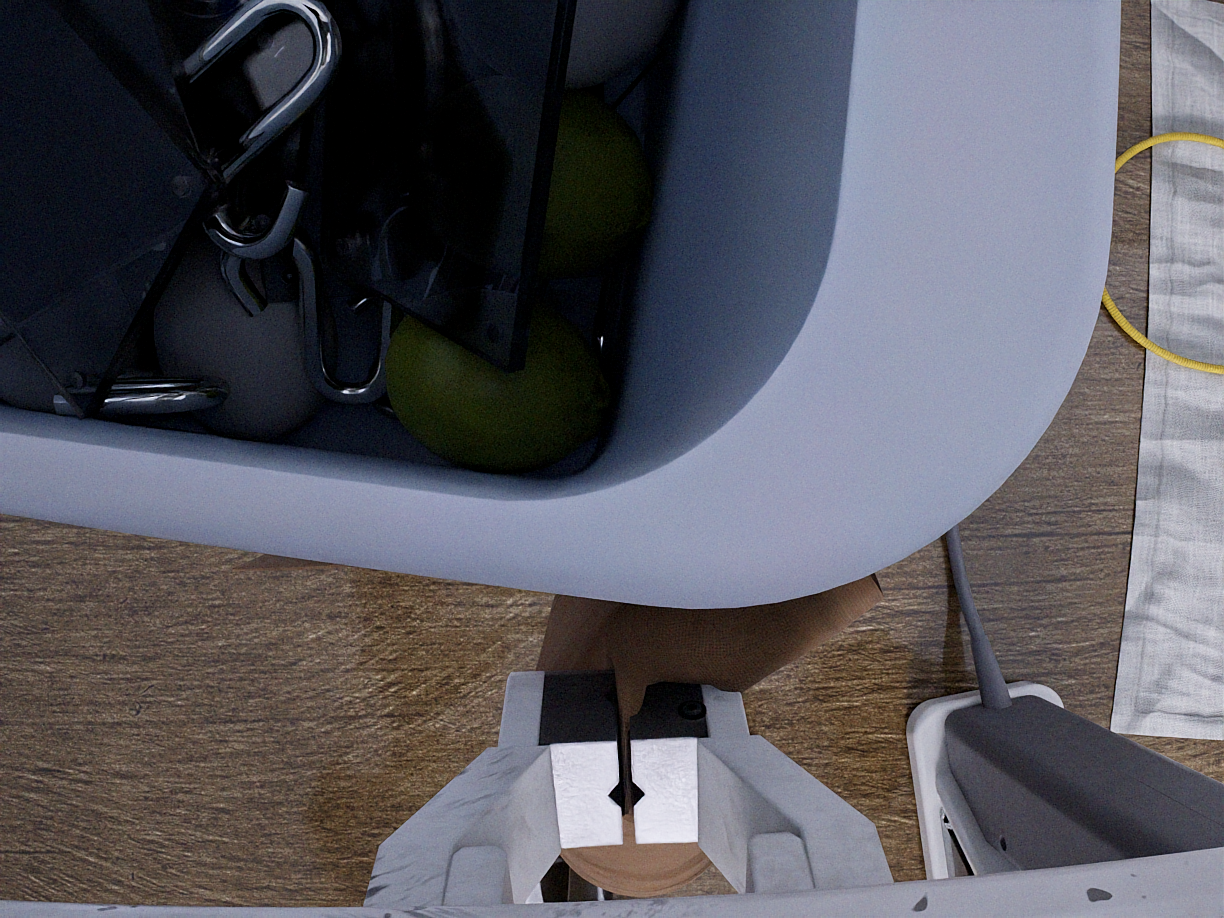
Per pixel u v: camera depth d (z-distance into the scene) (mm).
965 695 399
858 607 114
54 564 399
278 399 315
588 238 263
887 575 409
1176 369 417
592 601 220
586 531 70
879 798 404
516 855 108
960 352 71
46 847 392
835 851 92
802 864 91
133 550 400
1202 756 409
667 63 291
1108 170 73
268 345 304
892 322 71
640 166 265
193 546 401
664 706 117
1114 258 421
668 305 189
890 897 79
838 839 94
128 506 69
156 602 400
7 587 398
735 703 117
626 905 80
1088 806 271
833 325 71
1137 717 408
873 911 77
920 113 72
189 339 298
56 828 392
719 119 148
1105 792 274
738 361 96
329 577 402
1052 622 410
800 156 87
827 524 70
